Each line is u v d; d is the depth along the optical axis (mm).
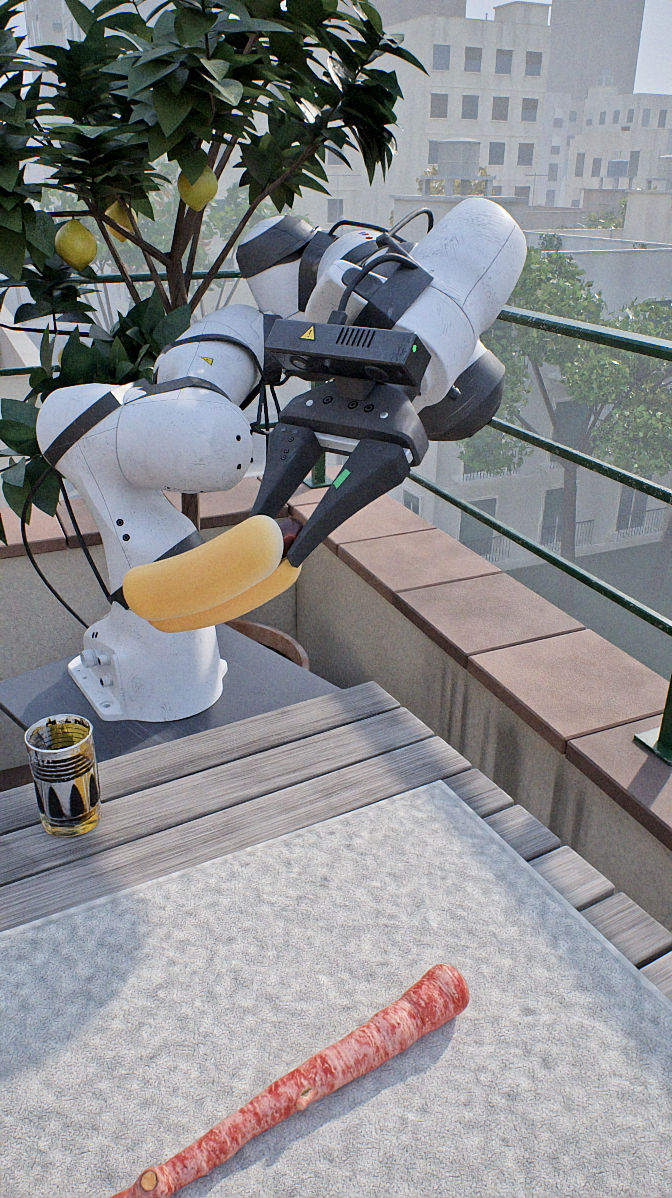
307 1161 480
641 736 1157
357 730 867
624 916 648
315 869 686
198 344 1026
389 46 1242
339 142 1294
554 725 1192
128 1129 496
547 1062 535
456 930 630
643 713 1220
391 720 884
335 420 639
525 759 1299
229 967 600
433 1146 488
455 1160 481
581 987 586
